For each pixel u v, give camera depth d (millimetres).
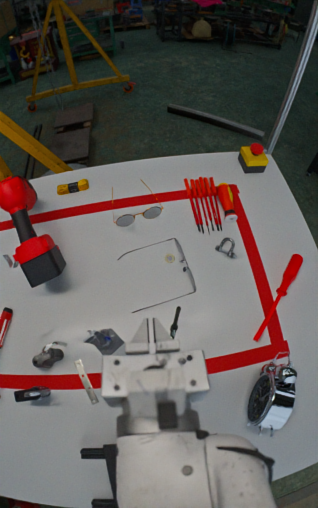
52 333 508
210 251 592
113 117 2274
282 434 401
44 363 435
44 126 2275
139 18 4002
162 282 559
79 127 2222
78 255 591
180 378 138
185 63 2916
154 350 494
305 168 1960
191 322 519
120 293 549
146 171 707
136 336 256
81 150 1902
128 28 4000
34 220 640
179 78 2670
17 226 446
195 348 495
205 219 625
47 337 503
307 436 392
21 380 457
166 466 140
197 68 2833
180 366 219
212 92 2504
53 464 376
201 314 526
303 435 394
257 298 539
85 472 373
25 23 5633
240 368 473
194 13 2924
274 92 2589
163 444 154
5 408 425
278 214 639
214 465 134
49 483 352
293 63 3220
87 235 615
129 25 3771
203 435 168
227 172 705
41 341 499
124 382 206
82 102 2451
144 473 137
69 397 447
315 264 572
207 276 564
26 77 2930
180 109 2195
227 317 522
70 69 2076
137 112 2303
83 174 709
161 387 132
